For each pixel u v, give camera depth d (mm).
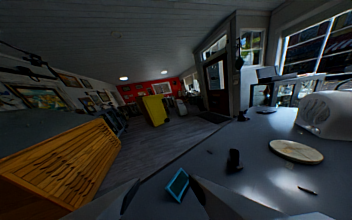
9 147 621
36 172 634
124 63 2616
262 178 289
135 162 1353
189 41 2050
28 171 604
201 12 1300
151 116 2501
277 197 239
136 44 1793
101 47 1687
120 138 2313
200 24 1552
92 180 983
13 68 1425
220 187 52
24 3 833
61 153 818
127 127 3093
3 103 1172
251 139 477
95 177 1030
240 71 1686
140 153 1547
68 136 931
